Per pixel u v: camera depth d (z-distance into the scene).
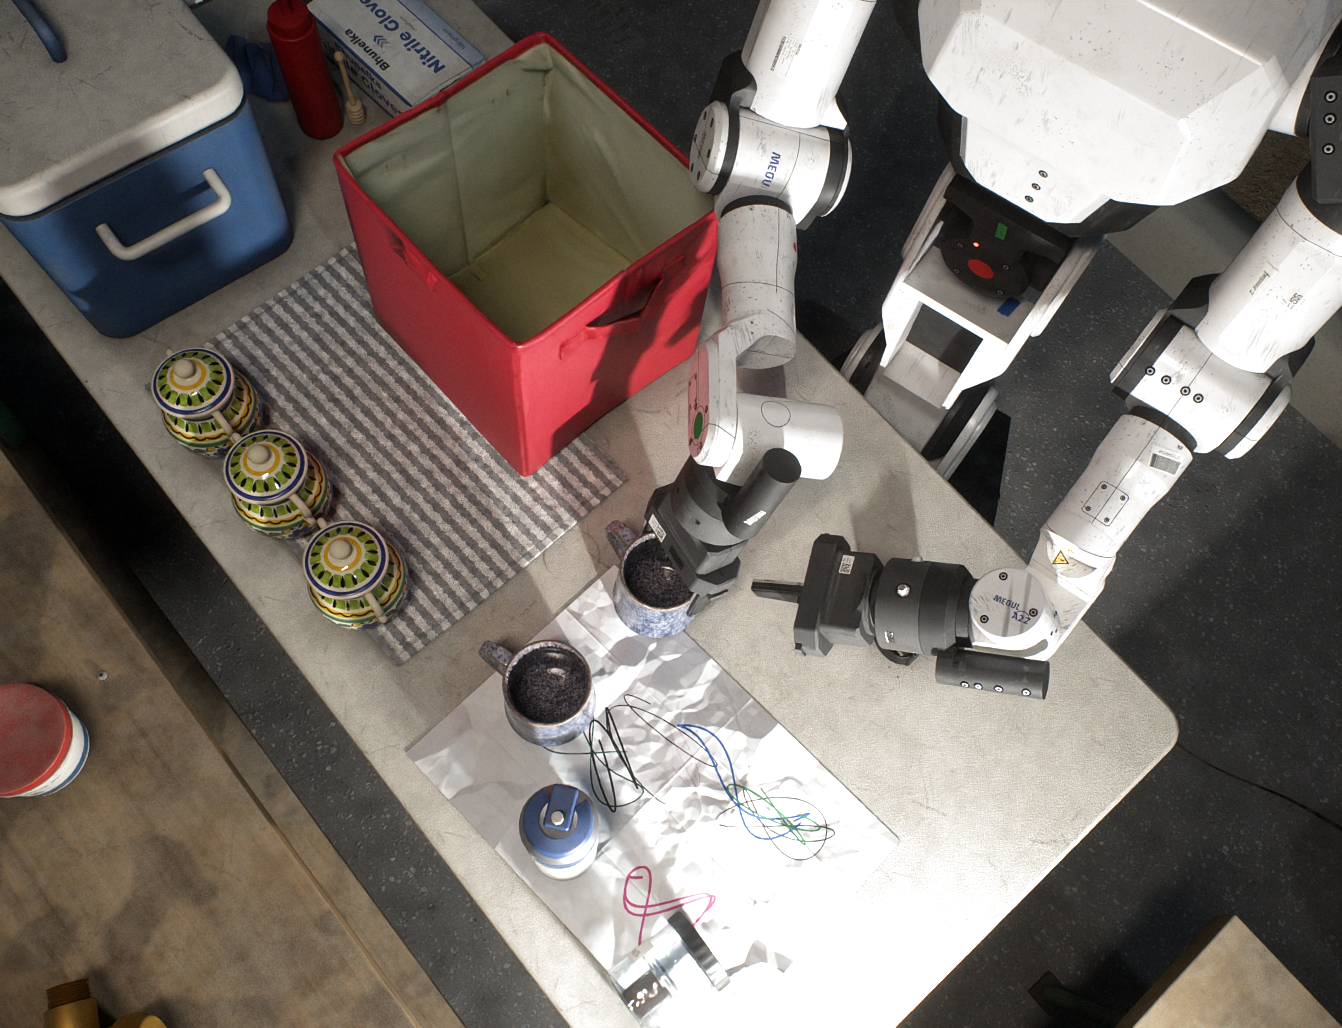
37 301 1.295
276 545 1.209
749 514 0.936
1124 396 1.015
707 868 1.118
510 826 1.119
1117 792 1.178
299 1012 0.991
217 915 1.014
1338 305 0.868
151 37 1.101
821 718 1.184
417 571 1.206
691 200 1.123
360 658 1.171
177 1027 0.979
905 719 1.190
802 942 1.099
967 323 1.226
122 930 1.004
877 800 1.156
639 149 1.137
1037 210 0.966
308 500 1.151
